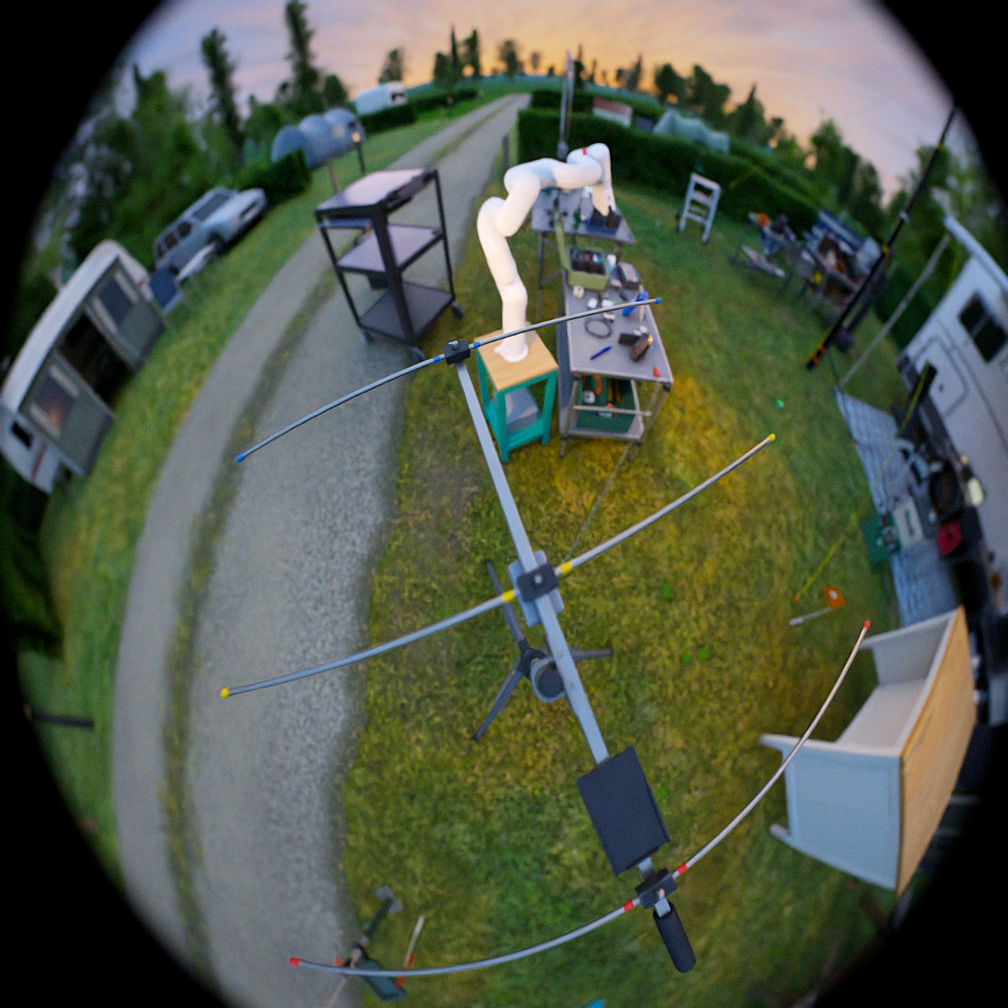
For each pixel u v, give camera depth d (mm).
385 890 711
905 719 447
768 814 801
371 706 1144
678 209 3917
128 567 1173
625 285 1493
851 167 15566
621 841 196
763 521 1556
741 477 1675
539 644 1309
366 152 7083
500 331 1372
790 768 756
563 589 1414
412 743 1087
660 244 3066
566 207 1778
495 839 902
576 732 1128
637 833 199
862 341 2891
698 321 2390
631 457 1675
